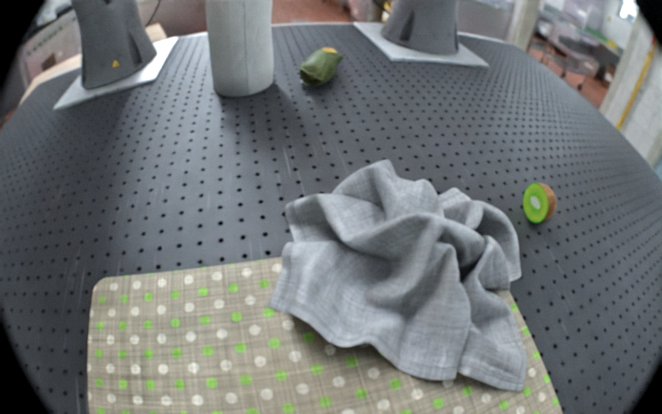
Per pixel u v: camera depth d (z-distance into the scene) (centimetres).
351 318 29.2
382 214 38.4
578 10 406.0
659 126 111.0
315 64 54.5
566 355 26.5
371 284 31.8
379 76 65.1
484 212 33.3
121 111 51.4
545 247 37.1
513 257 34.0
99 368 21.6
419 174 44.3
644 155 127.9
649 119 117.9
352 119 52.2
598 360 25.5
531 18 201.7
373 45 79.8
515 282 33.2
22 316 22.1
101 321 25.1
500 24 219.8
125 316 26.1
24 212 32.3
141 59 62.1
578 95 83.1
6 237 28.5
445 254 27.4
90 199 36.0
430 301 27.8
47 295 25.1
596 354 26.1
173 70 63.7
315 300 27.5
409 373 25.7
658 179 56.6
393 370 26.1
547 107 68.6
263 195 39.3
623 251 37.4
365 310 29.9
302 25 88.5
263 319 28.5
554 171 49.2
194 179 40.2
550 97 74.3
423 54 76.0
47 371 19.1
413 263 29.5
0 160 39.9
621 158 58.8
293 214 35.9
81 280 27.7
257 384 24.1
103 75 56.1
